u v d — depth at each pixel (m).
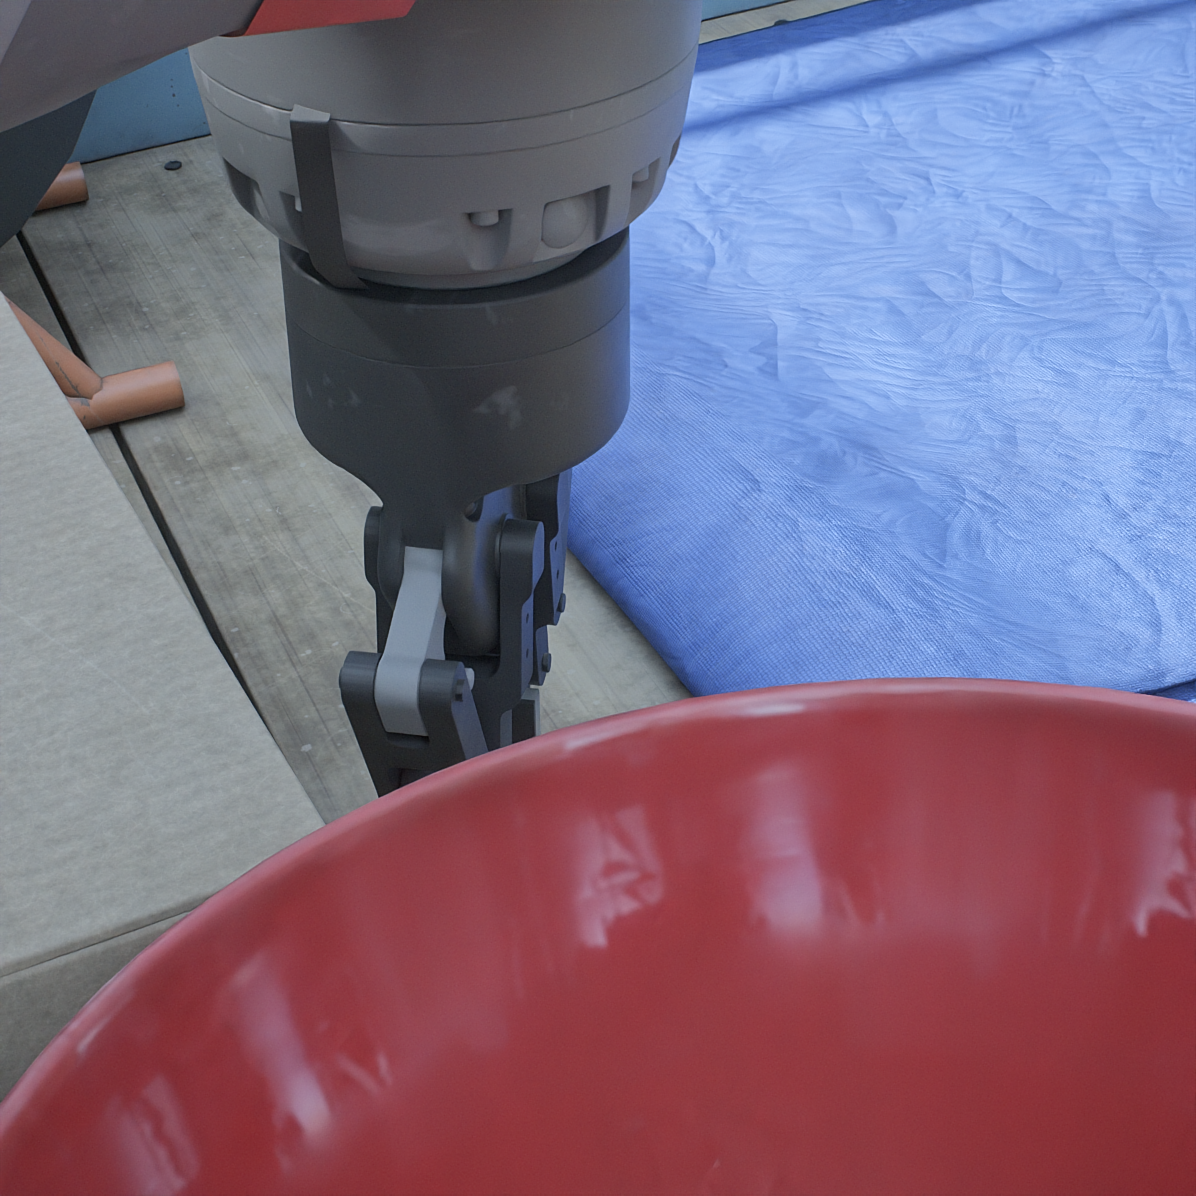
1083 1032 0.453
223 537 0.801
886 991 0.460
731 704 0.440
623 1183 0.461
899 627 0.670
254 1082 0.414
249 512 0.813
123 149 1.088
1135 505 0.753
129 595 0.529
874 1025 0.462
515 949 0.444
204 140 1.096
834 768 0.446
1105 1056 0.452
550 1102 0.453
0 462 0.586
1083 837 0.441
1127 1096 0.452
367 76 0.445
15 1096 0.370
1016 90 1.046
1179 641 0.688
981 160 0.988
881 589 0.684
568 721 0.696
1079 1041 0.454
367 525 0.544
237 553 0.791
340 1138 0.428
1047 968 0.452
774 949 0.458
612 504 0.754
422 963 0.435
